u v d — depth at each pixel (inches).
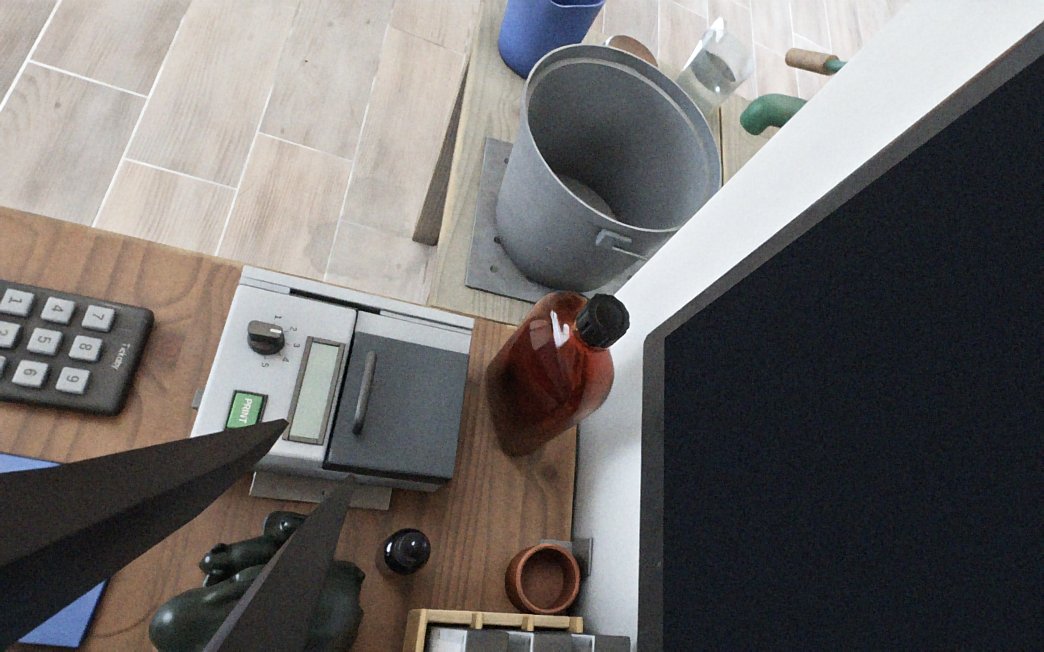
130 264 18.86
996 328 5.87
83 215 44.84
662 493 11.11
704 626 9.12
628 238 23.61
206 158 50.01
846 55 98.99
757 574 8.28
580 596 20.59
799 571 7.59
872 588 6.55
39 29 47.86
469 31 66.63
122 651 15.80
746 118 23.40
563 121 28.79
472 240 28.66
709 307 10.84
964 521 5.79
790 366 8.53
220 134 51.17
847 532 7.01
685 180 28.13
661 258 20.11
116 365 17.26
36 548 2.84
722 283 10.68
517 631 15.37
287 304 17.65
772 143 15.50
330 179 53.98
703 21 85.48
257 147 52.14
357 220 53.78
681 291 18.38
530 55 32.11
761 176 15.66
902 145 7.51
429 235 54.47
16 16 47.46
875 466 6.84
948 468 6.05
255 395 16.46
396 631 18.59
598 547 20.07
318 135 54.91
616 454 20.25
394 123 58.69
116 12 50.88
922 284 6.78
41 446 16.49
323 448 16.79
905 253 7.08
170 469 3.59
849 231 7.97
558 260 26.84
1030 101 6.02
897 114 11.77
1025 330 5.61
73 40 48.67
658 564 10.74
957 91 6.97
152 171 47.89
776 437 8.50
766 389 8.91
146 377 18.05
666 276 19.51
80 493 3.14
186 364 18.60
